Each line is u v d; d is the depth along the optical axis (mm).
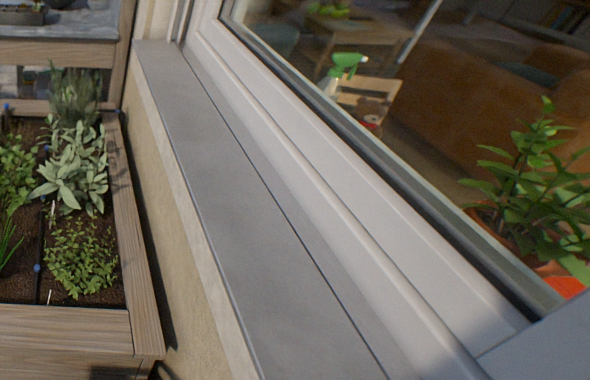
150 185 1001
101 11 1509
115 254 931
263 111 716
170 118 787
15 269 897
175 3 1079
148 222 1007
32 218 1027
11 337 692
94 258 859
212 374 575
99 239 974
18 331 702
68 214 1038
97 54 1377
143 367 763
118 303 824
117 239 971
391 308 417
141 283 787
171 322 781
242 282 470
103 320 721
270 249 512
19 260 916
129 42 1396
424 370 378
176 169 783
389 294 421
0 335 695
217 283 567
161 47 1114
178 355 731
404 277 420
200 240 639
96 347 679
